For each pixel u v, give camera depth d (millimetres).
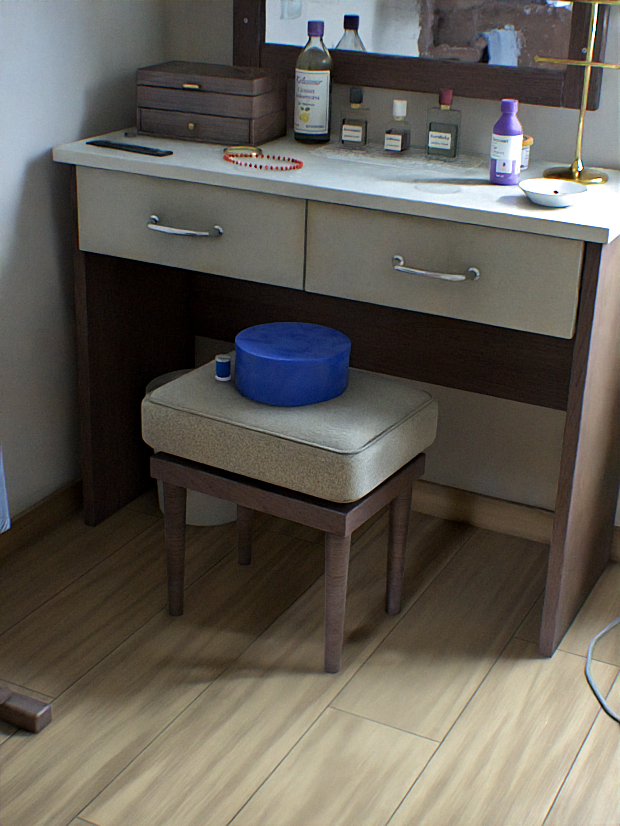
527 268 1944
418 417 2081
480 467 2582
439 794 1843
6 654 2133
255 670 2116
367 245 2053
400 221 2013
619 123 2230
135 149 2245
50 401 2472
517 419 2509
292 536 2551
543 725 2003
